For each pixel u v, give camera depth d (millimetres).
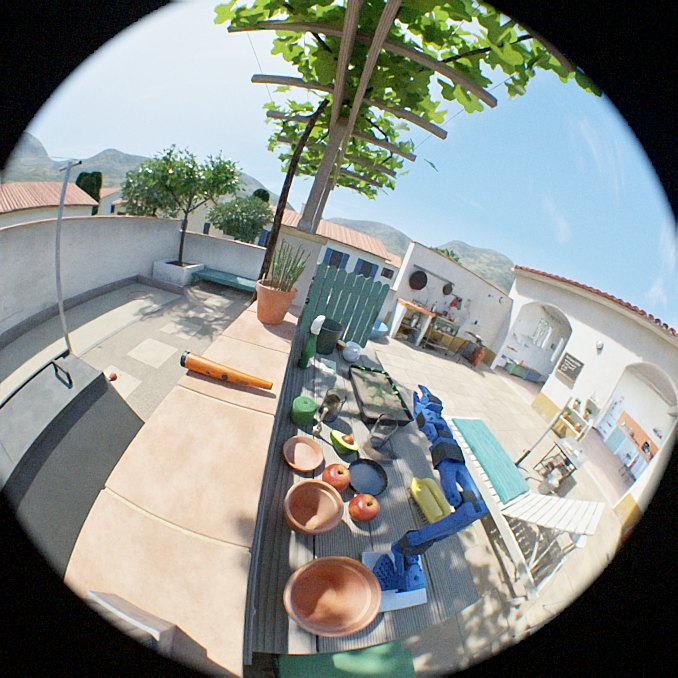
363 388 798
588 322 2267
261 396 454
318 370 892
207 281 4129
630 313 1044
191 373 427
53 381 206
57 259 590
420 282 4438
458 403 2717
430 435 333
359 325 2754
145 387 1274
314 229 2258
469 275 4476
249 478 269
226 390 428
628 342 1133
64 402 201
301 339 1111
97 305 1780
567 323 5021
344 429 621
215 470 257
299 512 333
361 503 341
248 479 267
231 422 358
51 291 1014
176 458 242
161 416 294
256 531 221
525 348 5558
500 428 2320
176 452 251
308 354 829
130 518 118
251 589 127
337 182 2150
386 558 246
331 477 392
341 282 2440
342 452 503
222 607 72
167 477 206
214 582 102
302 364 847
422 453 595
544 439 2215
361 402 696
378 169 1439
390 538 311
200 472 242
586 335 2295
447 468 257
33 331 742
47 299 965
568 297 2883
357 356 978
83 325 1364
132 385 1214
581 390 2178
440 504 344
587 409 1833
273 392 480
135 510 133
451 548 276
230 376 438
